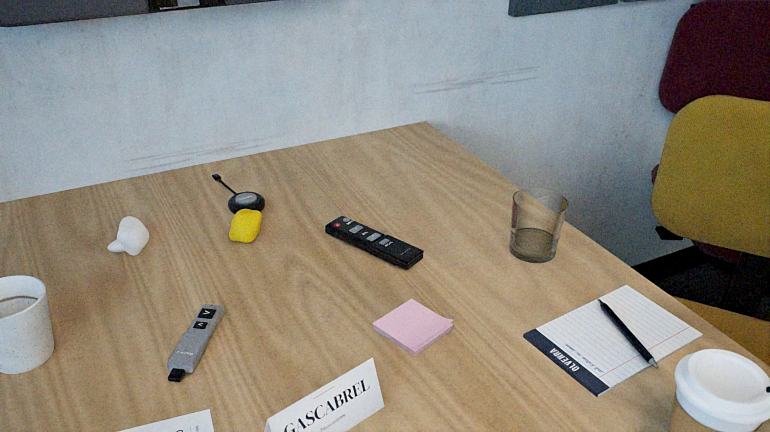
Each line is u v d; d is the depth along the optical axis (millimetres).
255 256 1043
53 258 1027
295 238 1088
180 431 751
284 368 838
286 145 1374
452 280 1000
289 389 808
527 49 1544
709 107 1192
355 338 888
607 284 1000
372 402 776
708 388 654
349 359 854
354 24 1317
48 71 1105
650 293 983
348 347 873
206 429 754
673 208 1329
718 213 1285
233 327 901
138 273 999
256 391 804
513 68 1552
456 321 921
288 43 1273
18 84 1094
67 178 1202
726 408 642
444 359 857
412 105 1471
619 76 1724
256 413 776
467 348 876
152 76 1186
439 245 1079
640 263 2173
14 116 1114
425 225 1130
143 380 816
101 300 944
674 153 1267
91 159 1205
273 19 1237
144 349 862
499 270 1024
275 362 847
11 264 1012
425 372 837
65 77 1121
